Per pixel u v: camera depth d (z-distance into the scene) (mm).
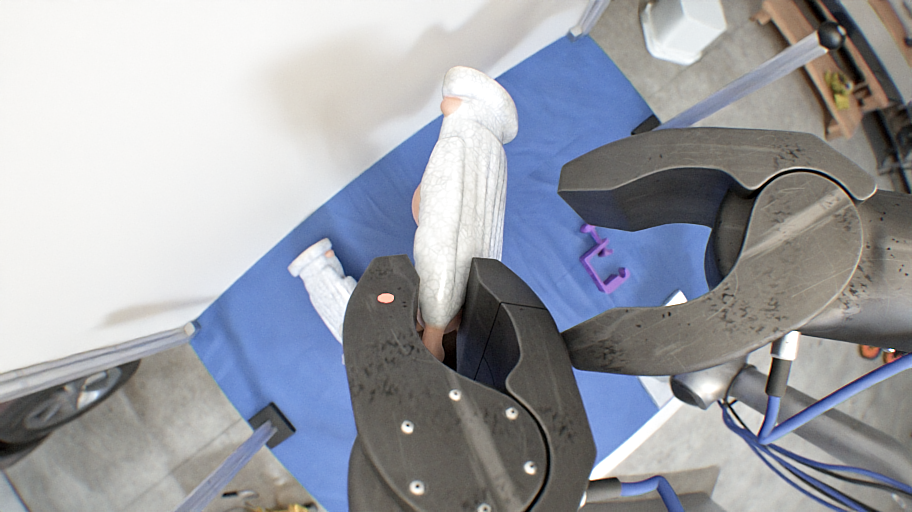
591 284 519
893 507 1412
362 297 129
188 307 429
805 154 87
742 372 347
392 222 509
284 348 495
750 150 99
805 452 1358
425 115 479
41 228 136
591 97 530
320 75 248
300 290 500
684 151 114
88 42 93
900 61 143
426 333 169
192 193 248
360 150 434
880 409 1407
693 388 382
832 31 180
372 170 510
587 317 518
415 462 80
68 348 241
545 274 517
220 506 1212
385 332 114
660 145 120
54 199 133
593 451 86
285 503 1231
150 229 236
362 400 92
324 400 495
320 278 444
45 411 784
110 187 168
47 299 176
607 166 136
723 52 1399
